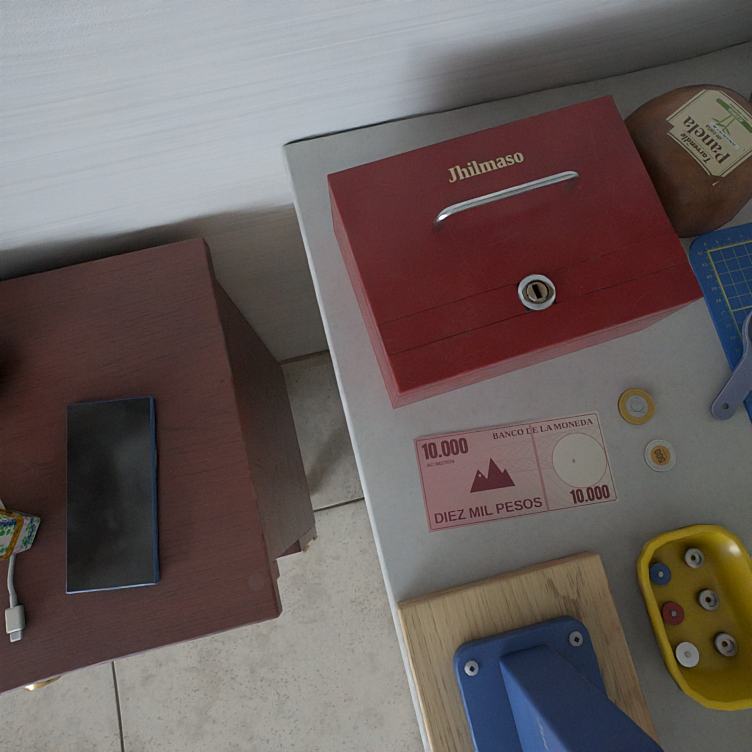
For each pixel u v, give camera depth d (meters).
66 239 0.506
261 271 0.680
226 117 0.402
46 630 0.444
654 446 0.398
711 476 0.396
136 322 0.496
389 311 0.335
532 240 0.346
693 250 0.427
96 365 0.488
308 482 1.174
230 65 0.356
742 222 0.436
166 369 0.488
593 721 0.240
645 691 0.367
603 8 0.389
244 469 0.471
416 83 0.417
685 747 0.362
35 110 0.354
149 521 0.453
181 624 0.446
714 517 0.390
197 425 0.478
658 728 0.363
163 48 0.331
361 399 0.404
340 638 1.115
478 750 0.331
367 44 0.367
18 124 0.362
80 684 1.092
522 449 0.398
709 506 0.392
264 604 0.450
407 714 1.088
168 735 1.076
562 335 0.334
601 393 0.407
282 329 0.930
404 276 0.340
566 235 0.347
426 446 0.397
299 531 0.793
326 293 0.420
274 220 0.565
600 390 0.407
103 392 0.483
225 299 0.639
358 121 0.444
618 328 0.358
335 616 1.123
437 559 0.382
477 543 0.385
